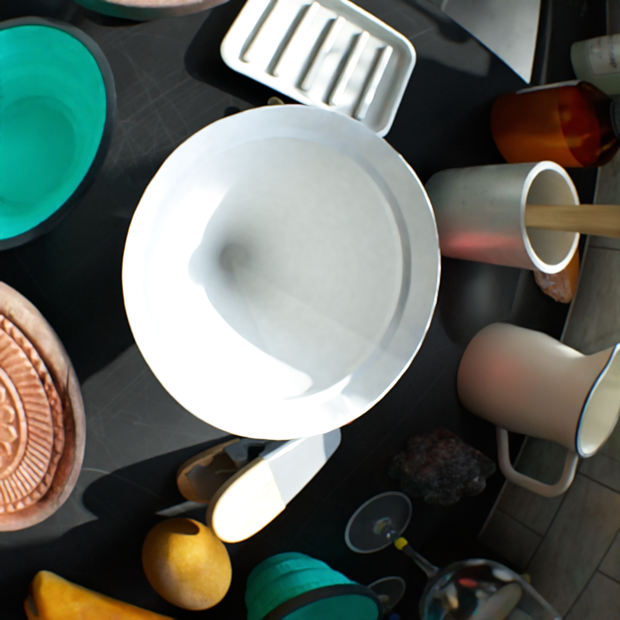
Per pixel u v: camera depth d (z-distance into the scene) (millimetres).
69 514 245
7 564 224
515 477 332
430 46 303
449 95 318
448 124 321
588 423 303
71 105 195
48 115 201
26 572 232
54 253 222
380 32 272
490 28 474
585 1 393
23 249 213
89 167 157
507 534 405
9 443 146
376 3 277
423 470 300
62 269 226
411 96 303
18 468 148
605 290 394
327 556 345
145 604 279
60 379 151
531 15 408
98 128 171
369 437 338
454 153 328
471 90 326
